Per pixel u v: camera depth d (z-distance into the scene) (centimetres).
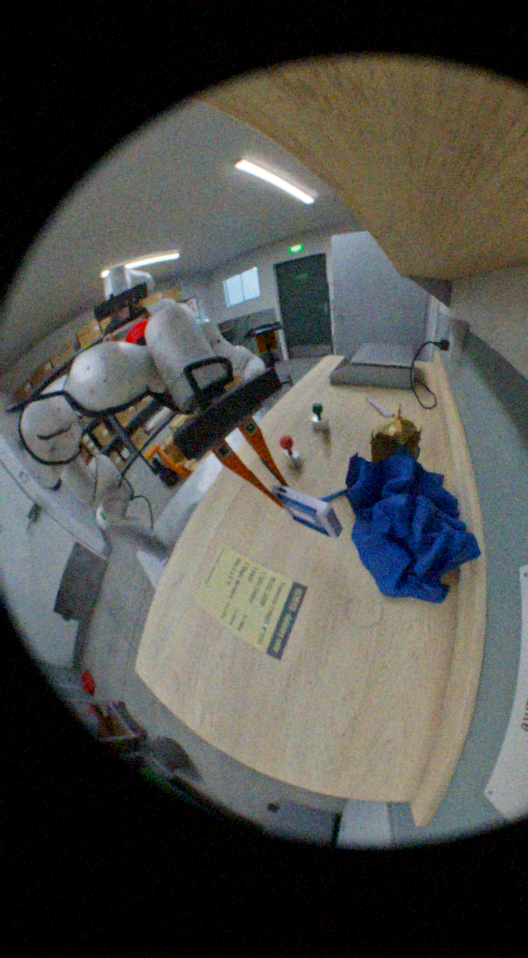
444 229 10.9
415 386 75.2
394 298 168.7
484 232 9.0
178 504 54.2
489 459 29.7
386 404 64.9
